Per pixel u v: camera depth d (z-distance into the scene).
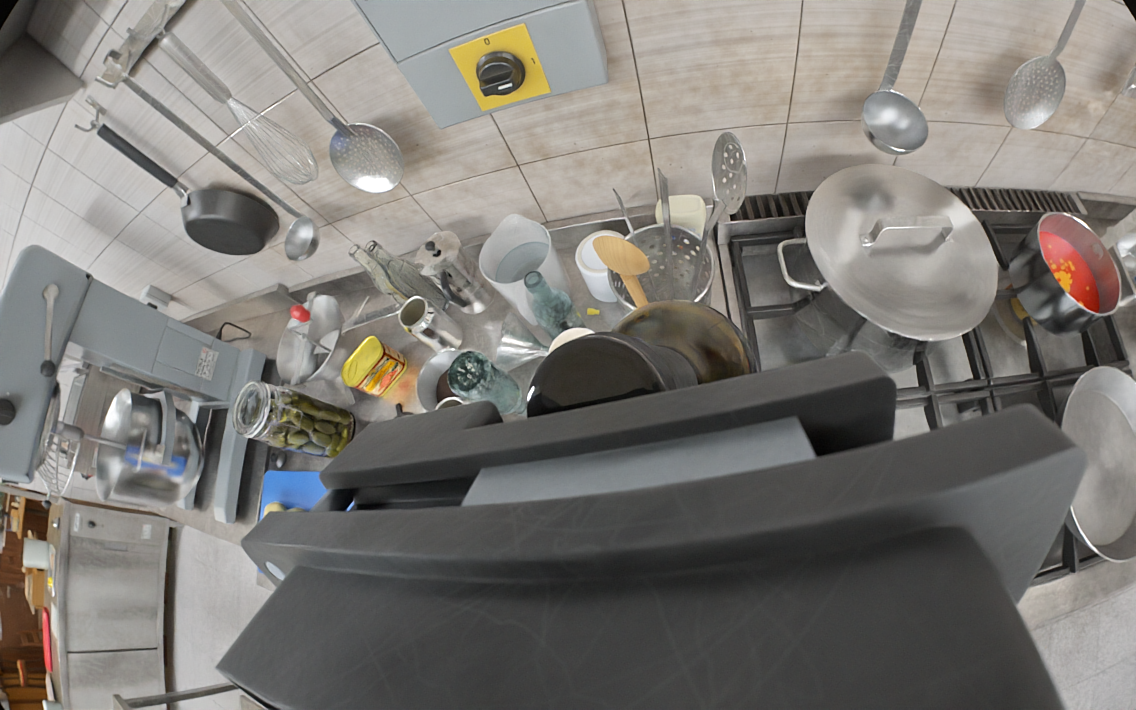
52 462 1.302
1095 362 0.357
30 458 0.354
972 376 0.493
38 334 0.385
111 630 1.364
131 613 1.538
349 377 0.684
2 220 0.434
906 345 0.378
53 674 0.940
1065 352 0.435
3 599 1.908
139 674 1.420
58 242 0.578
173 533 2.108
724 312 0.612
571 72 0.364
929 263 0.359
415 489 0.063
